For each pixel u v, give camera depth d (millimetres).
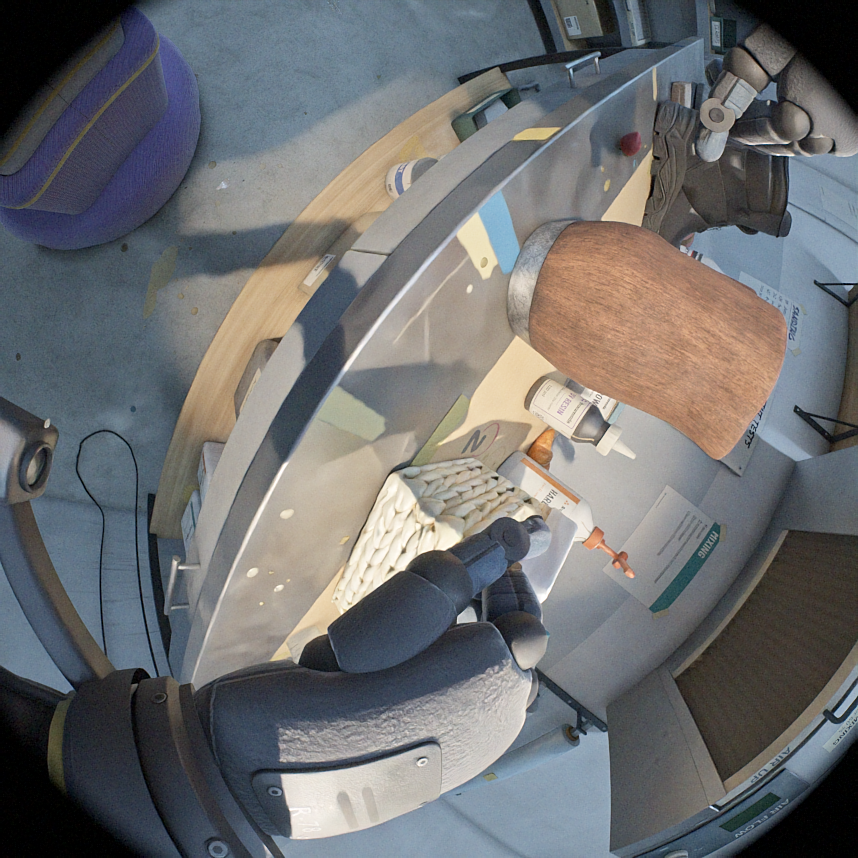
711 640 278
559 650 485
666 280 98
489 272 152
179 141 222
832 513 151
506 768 340
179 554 725
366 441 168
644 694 314
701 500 430
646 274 102
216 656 175
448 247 121
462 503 202
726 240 467
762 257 393
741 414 88
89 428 452
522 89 643
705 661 256
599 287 119
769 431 363
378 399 154
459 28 339
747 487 373
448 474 239
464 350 183
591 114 105
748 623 229
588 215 184
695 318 92
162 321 526
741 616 256
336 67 339
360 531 230
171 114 161
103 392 460
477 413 251
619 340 123
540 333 168
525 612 65
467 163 211
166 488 605
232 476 251
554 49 500
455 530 163
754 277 413
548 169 123
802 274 305
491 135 214
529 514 236
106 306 371
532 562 152
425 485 206
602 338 129
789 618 146
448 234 118
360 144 581
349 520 206
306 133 464
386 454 190
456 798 390
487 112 511
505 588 79
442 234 120
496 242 139
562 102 181
